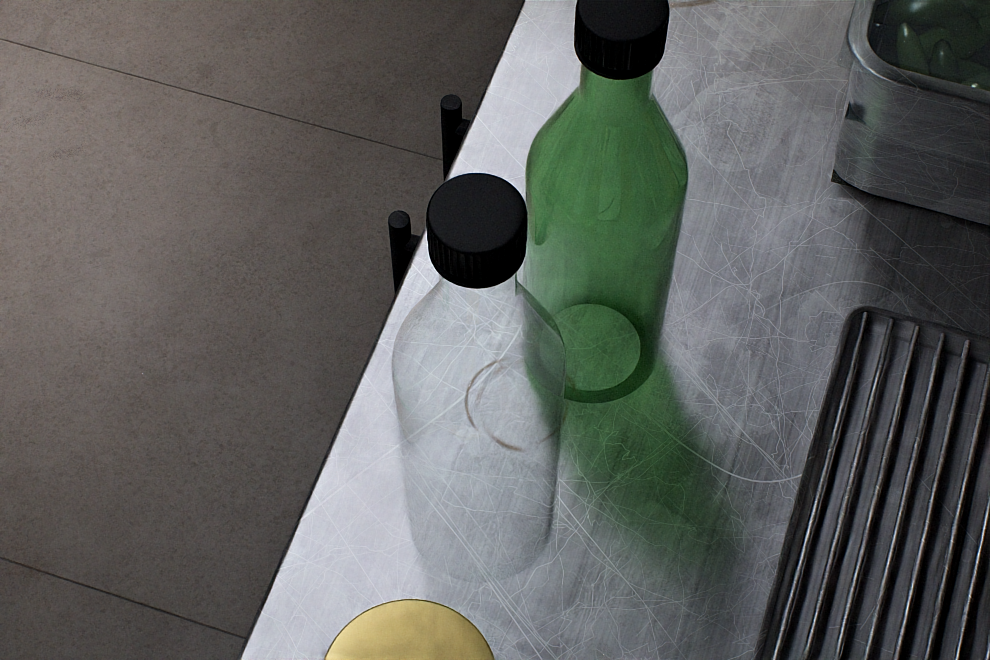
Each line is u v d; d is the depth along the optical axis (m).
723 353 0.795
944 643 0.718
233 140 1.935
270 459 1.727
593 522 0.751
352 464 0.766
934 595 0.729
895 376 0.785
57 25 2.023
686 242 0.828
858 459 0.750
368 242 1.863
